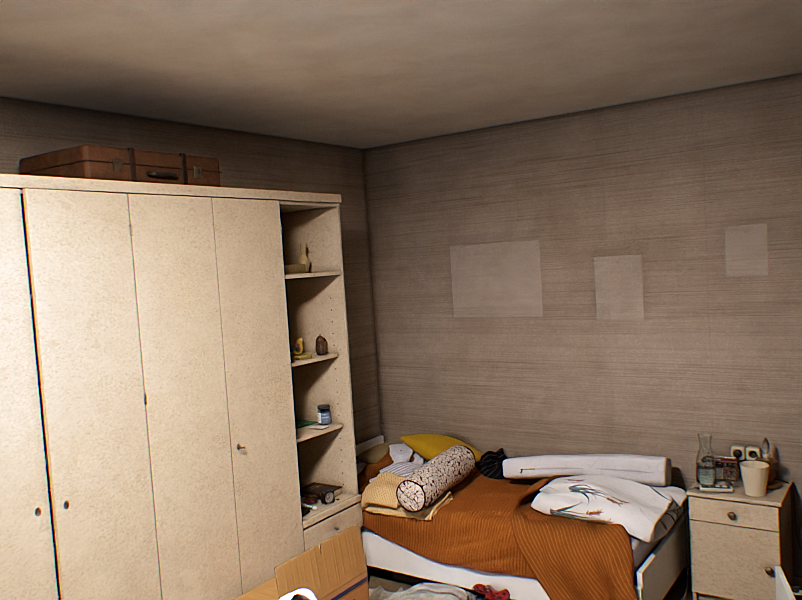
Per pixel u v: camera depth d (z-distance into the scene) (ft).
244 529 10.797
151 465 9.502
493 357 15.089
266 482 11.177
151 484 9.496
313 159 15.124
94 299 8.834
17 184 8.137
